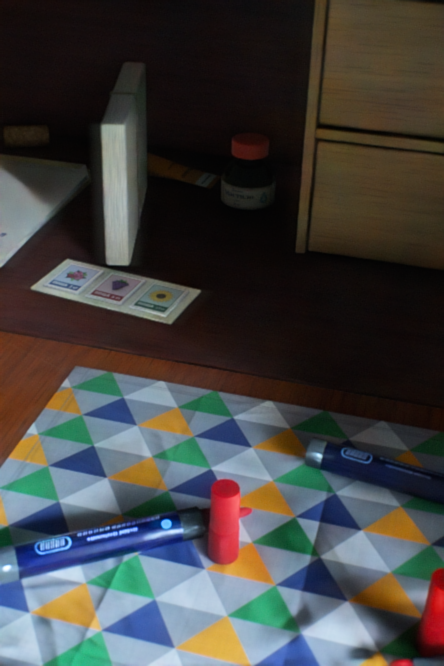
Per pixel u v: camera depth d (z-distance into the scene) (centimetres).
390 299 68.7
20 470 51.0
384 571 45.3
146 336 63.4
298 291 69.4
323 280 71.0
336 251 73.9
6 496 49.2
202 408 56.4
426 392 58.6
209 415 55.8
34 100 95.3
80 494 49.5
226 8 85.3
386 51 65.0
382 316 66.6
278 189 85.9
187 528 45.7
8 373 59.1
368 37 64.8
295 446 53.5
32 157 91.1
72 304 66.8
